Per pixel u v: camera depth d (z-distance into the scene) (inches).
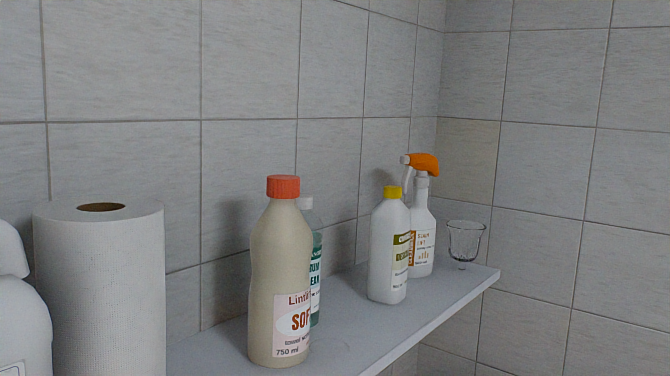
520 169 46.73
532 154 45.97
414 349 54.35
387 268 33.83
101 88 22.59
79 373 17.72
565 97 43.87
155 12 24.20
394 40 42.17
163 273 19.52
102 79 22.57
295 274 25.08
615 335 43.78
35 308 14.76
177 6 25.12
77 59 21.57
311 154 35.36
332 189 37.99
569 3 42.86
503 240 48.39
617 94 41.62
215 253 29.44
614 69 41.54
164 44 24.84
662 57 39.60
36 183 20.94
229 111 28.79
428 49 47.28
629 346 43.26
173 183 26.40
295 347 25.67
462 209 50.37
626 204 42.16
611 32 41.36
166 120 25.53
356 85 38.62
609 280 43.55
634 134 41.26
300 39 32.77
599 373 44.87
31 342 14.51
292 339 25.49
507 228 48.04
